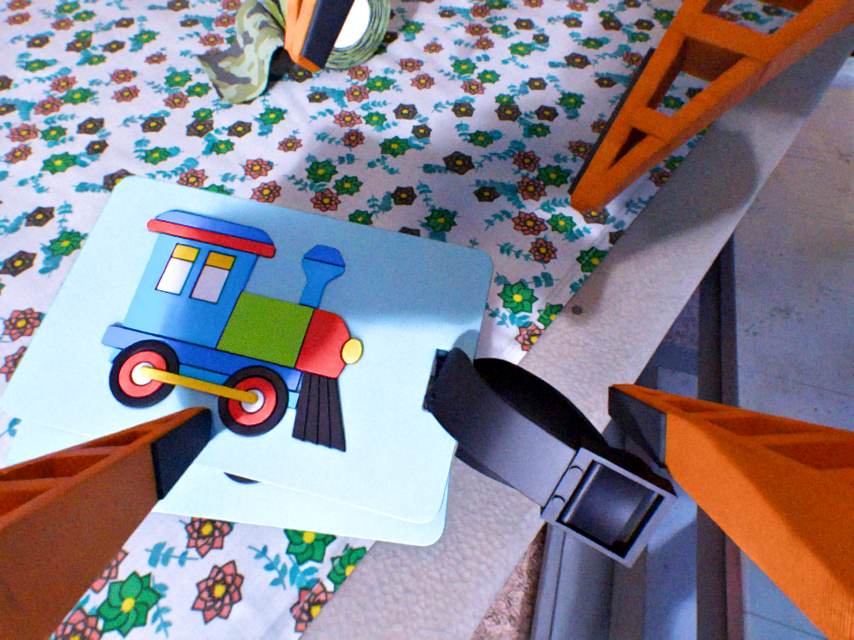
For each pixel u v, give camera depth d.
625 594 0.546
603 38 0.289
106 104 0.251
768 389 0.272
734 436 0.073
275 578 0.138
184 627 0.131
